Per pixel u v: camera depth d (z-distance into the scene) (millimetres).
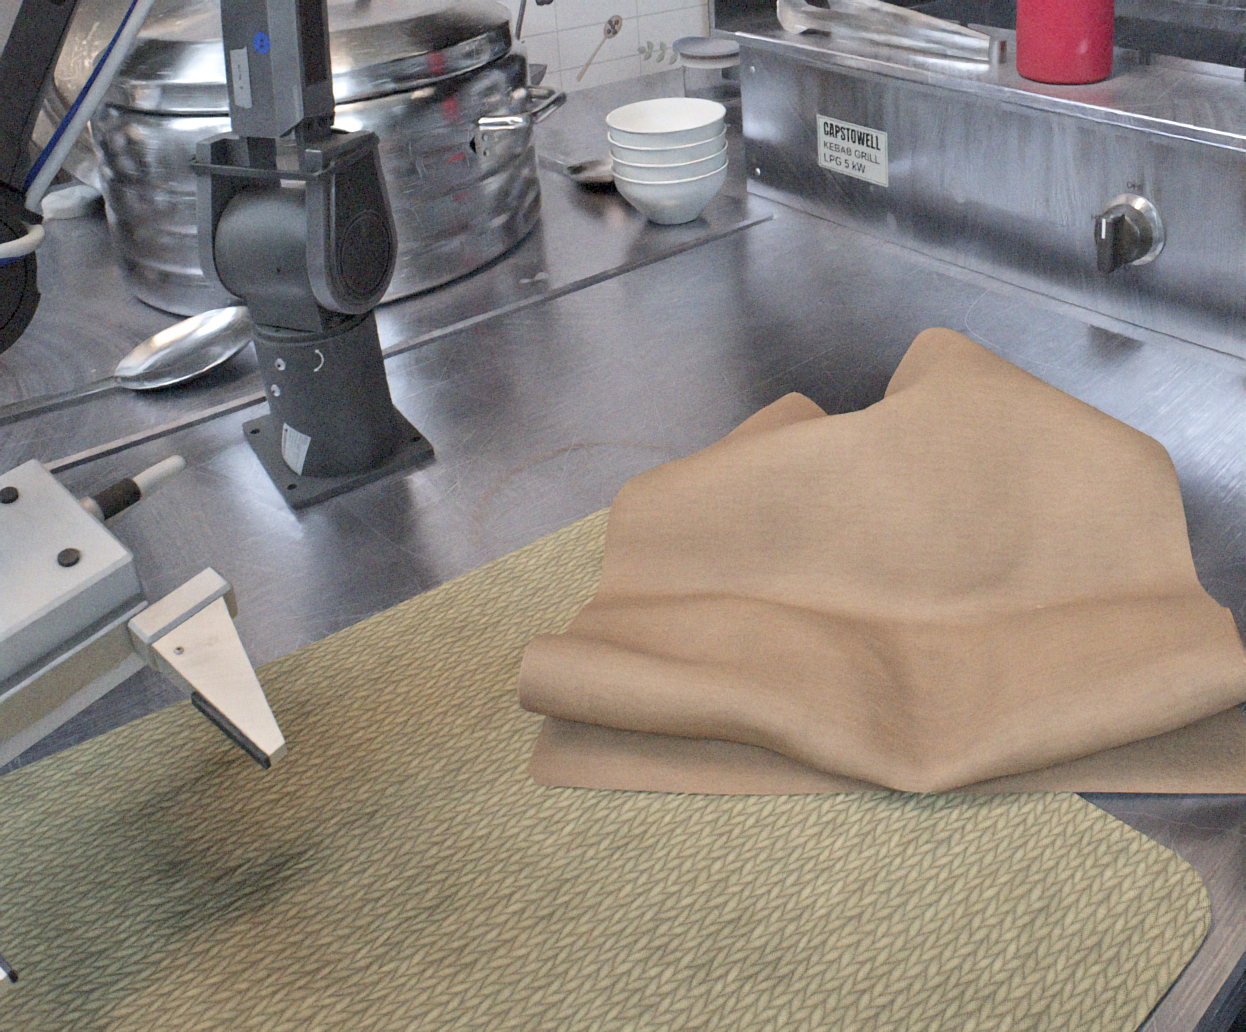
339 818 295
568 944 263
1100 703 335
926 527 435
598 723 332
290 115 459
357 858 281
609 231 835
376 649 377
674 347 654
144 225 625
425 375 600
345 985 237
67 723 310
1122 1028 246
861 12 1002
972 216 837
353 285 474
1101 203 758
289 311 470
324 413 478
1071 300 789
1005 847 310
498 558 442
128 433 504
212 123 611
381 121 664
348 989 235
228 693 237
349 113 650
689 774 332
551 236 821
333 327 479
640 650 360
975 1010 252
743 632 378
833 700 342
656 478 457
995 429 474
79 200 798
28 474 255
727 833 311
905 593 429
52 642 222
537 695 329
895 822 319
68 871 249
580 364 627
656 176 815
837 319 699
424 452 515
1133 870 300
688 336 669
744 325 687
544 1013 240
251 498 466
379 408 504
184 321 606
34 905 233
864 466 445
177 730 317
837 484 443
